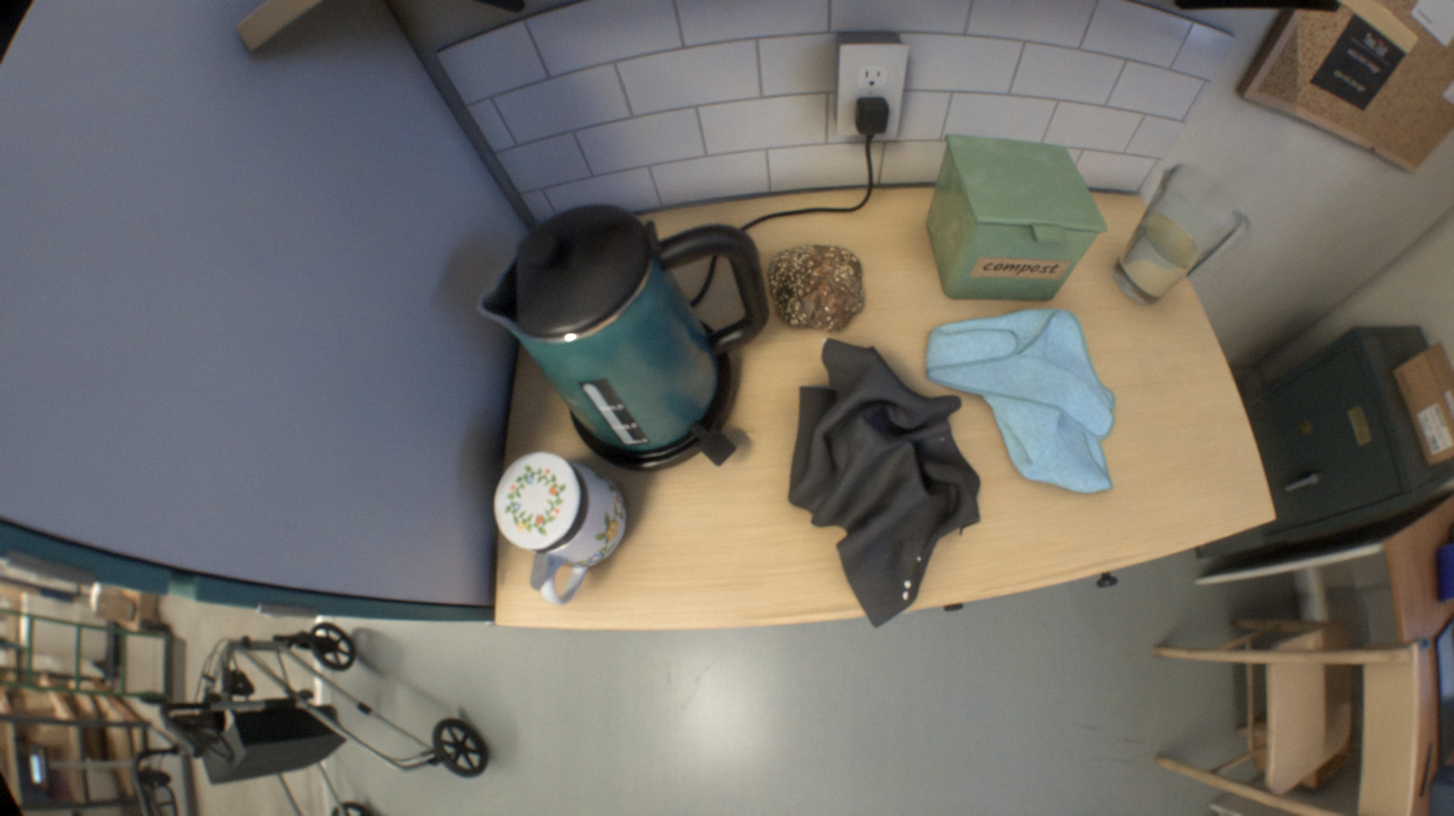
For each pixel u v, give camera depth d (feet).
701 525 1.483
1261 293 2.643
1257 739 2.725
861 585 1.346
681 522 1.493
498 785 3.576
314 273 0.846
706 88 1.476
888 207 1.899
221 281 0.584
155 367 0.443
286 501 0.744
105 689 3.451
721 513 1.492
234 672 2.286
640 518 1.509
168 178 0.417
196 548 0.501
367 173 0.994
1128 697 3.333
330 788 2.963
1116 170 1.750
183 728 1.393
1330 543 2.364
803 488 1.401
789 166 1.847
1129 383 1.507
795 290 1.636
